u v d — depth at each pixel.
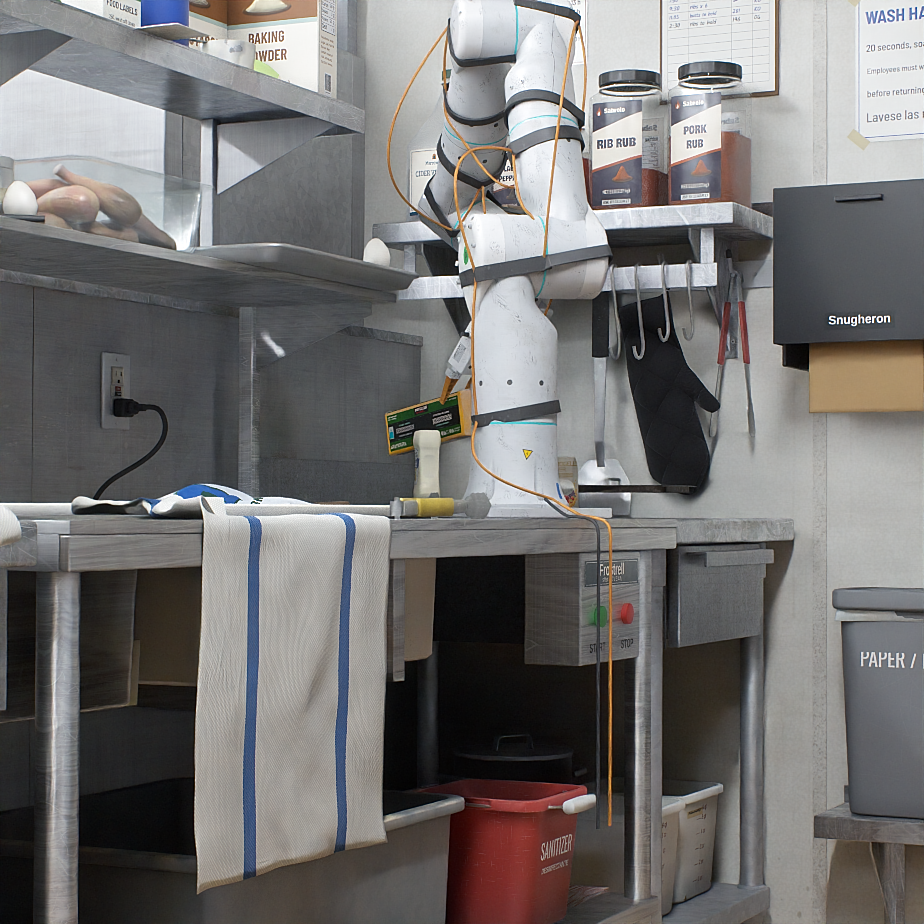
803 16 3.867
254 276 3.085
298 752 2.230
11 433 3.050
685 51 3.958
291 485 3.697
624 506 3.943
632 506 3.990
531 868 2.916
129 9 2.984
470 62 3.268
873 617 3.609
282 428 3.720
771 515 3.871
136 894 2.367
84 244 2.721
